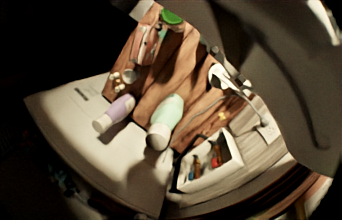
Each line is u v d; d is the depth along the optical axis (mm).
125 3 580
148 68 495
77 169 279
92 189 293
